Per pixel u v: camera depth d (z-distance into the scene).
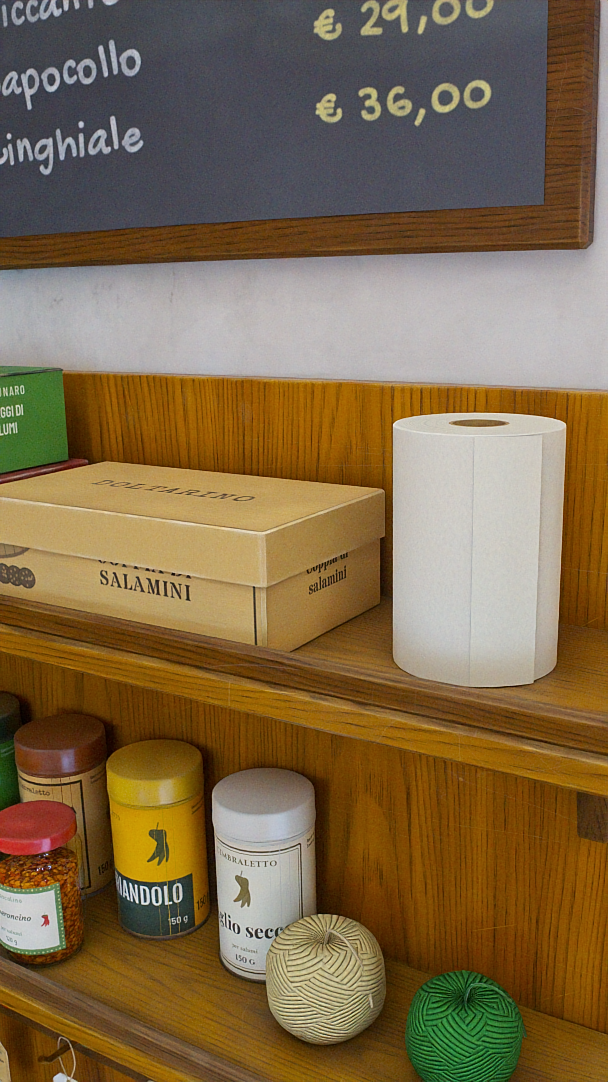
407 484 0.526
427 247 0.625
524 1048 0.659
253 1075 0.617
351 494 0.636
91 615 0.599
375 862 0.743
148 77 0.703
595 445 0.593
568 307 0.605
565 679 0.537
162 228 0.725
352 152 0.635
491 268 0.625
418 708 0.491
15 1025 1.034
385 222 0.635
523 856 0.677
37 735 0.826
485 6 0.573
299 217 0.665
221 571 0.564
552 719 0.455
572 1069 0.639
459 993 0.630
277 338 0.717
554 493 0.520
